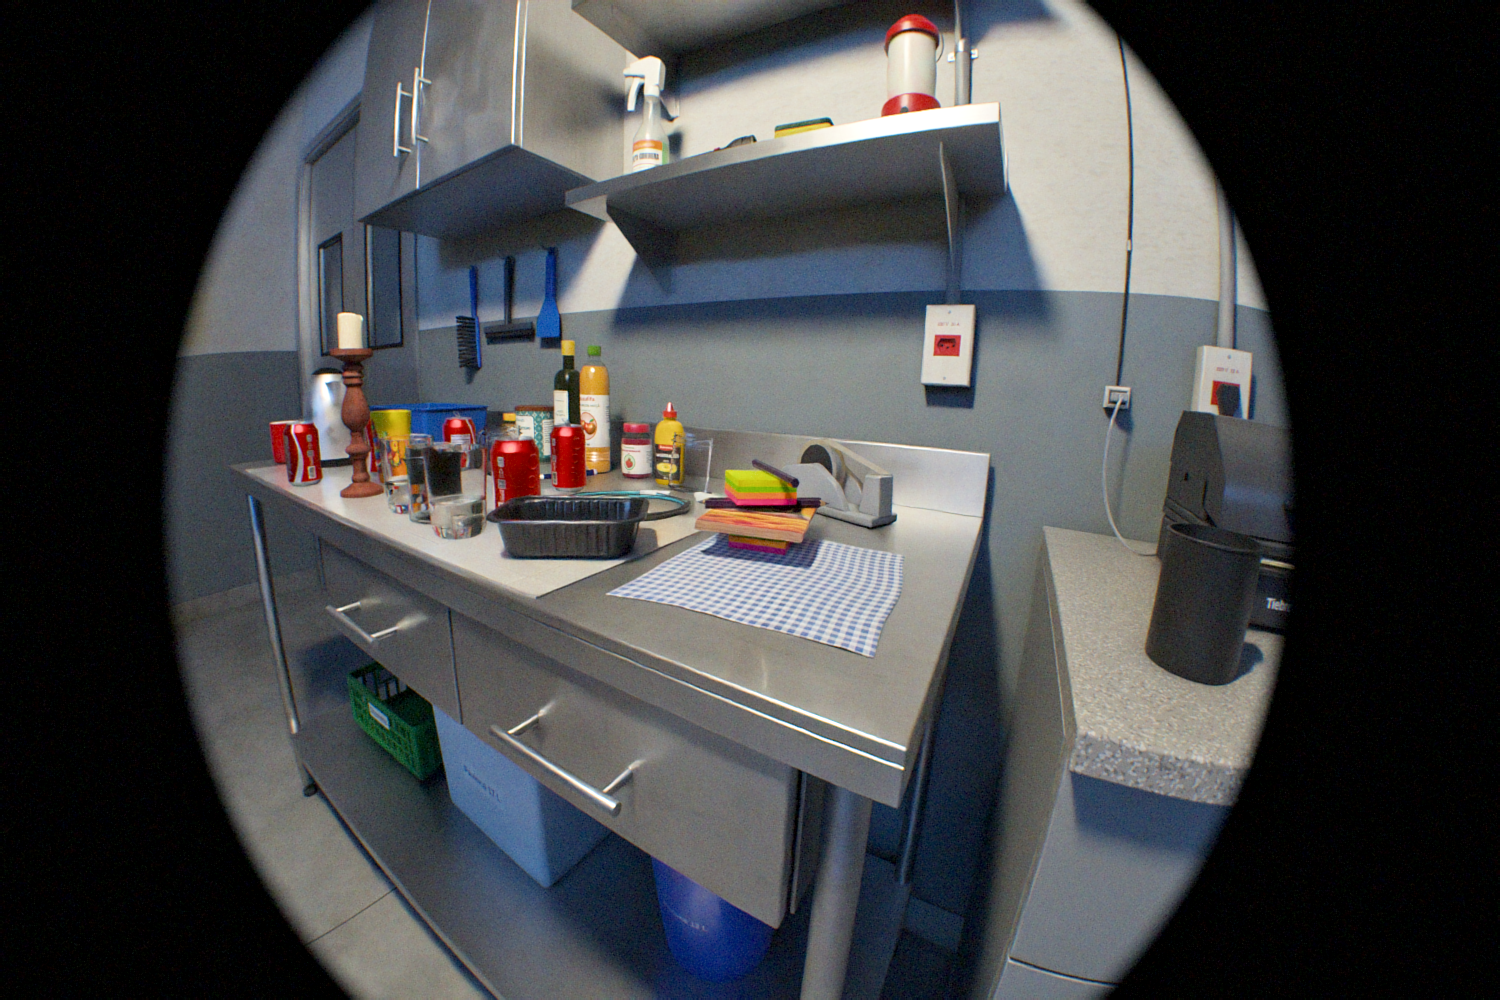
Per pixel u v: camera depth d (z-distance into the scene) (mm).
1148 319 714
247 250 2236
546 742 495
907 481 921
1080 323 769
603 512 674
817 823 412
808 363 1028
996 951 430
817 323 1005
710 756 381
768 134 995
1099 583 561
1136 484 758
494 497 679
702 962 780
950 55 794
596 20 934
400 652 656
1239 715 296
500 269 1492
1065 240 760
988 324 844
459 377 1683
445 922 851
